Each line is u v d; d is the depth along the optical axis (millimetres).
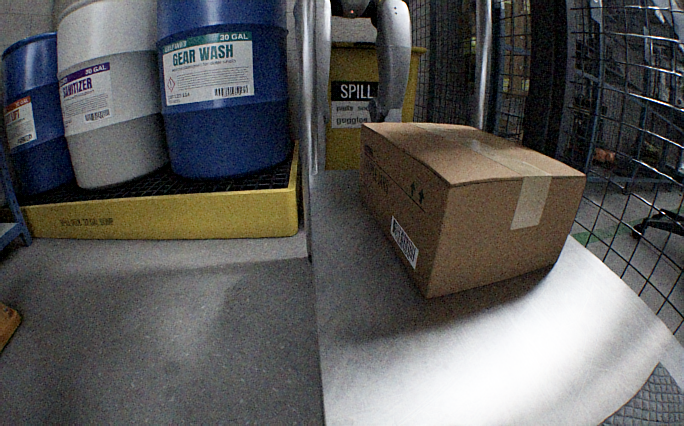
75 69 597
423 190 251
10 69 497
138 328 466
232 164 830
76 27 530
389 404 161
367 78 887
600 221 844
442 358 193
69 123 680
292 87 1293
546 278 265
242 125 797
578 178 231
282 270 682
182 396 347
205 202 751
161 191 798
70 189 848
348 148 1004
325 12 590
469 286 263
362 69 871
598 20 646
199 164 811
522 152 302
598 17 638
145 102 835
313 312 553
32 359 290
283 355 451
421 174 252
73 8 494
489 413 139
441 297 260
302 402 365
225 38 664
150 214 750
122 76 715
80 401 266
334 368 192
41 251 658
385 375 184
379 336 221
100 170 775
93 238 765
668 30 592
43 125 715
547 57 372
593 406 108
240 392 373
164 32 648
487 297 252
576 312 206
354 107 933
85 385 302
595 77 776
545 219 245
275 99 848
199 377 389
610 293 215
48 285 516
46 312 426
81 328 422
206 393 361
